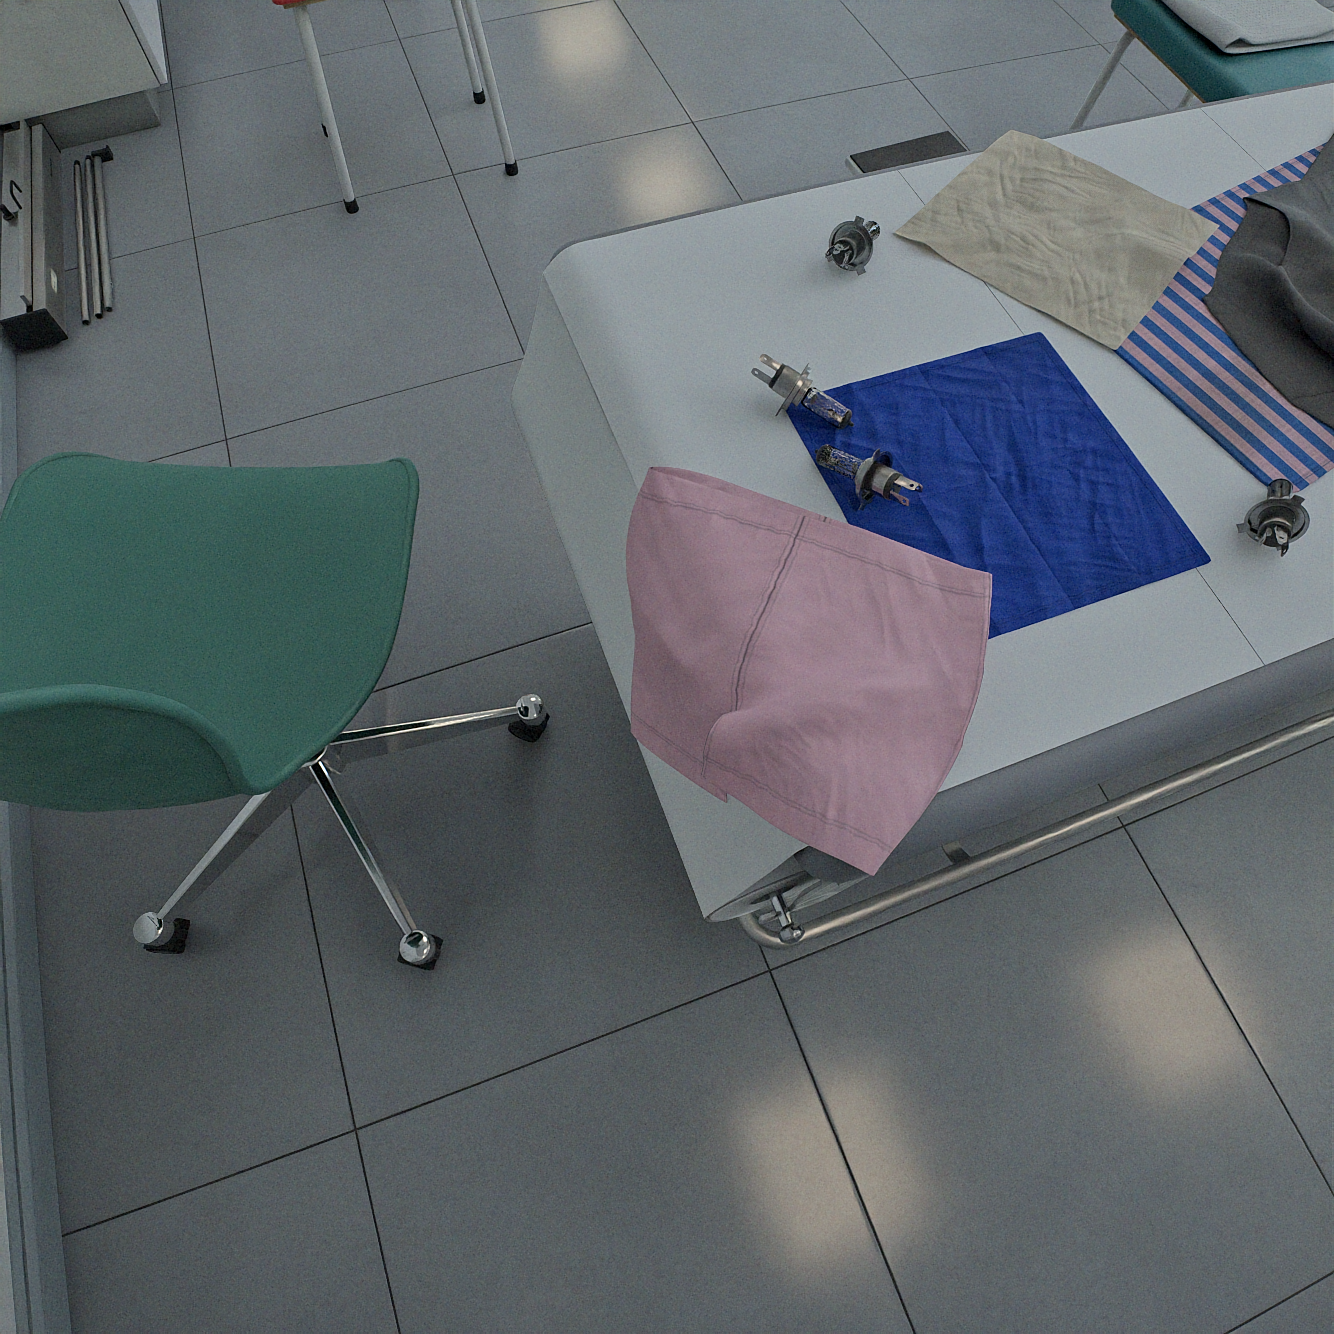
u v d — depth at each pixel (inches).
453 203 72.52
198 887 43.61
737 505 25.37
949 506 25.51
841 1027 44.70
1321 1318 38.91
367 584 33.35
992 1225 40.77
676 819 27.75
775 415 26.64
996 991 45.51
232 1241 40.11
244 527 34.92
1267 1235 40.48
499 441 61.25
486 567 56.68
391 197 72.85
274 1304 39.02
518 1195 41.21
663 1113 42.87
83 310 66.03
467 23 84.90
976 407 27.20
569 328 29.67
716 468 26.06
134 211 72.14
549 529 58.02
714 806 25.63
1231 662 23.41
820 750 22.02
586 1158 41.95
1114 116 79.40
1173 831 49.39
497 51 82.66
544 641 54.37
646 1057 44.00
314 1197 41.01
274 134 76.78
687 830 27.21
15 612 32.88
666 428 26.72
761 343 28.34
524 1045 44.18
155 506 35.12
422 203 72.51
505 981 45.54
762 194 73.35
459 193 73.11
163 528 34.86
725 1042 44.34
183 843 48.52
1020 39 84.92
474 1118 42.66
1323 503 25.82
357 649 32.31
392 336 65.67
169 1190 40.99
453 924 46.79
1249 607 24.17
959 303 29.29
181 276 68.56
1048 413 27.14
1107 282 29.60
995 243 30.30
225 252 69.80
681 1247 40.33
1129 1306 39.25
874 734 22.21
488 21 85.15
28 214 66.34
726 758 22.76
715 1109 42.97
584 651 54.09
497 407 62.62
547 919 46.97
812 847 21.69
